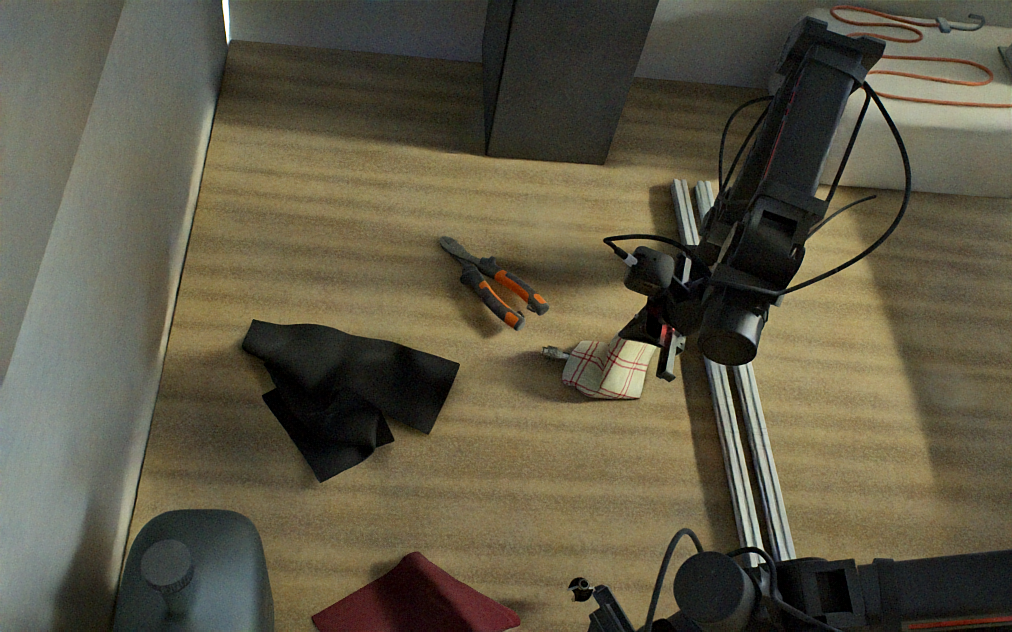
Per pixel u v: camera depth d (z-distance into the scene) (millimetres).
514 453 1137
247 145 1364
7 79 557
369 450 1100
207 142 1355
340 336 1189
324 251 1273
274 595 997
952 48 1455
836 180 925
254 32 1536
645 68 1628
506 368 1206
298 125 1402
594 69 1285
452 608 979
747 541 1092
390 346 1192
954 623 763
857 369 1290
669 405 1210
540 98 1326
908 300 1378
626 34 1237
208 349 1158
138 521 1022
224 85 1428
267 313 1202
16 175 579
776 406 1234
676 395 1221
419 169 1387
